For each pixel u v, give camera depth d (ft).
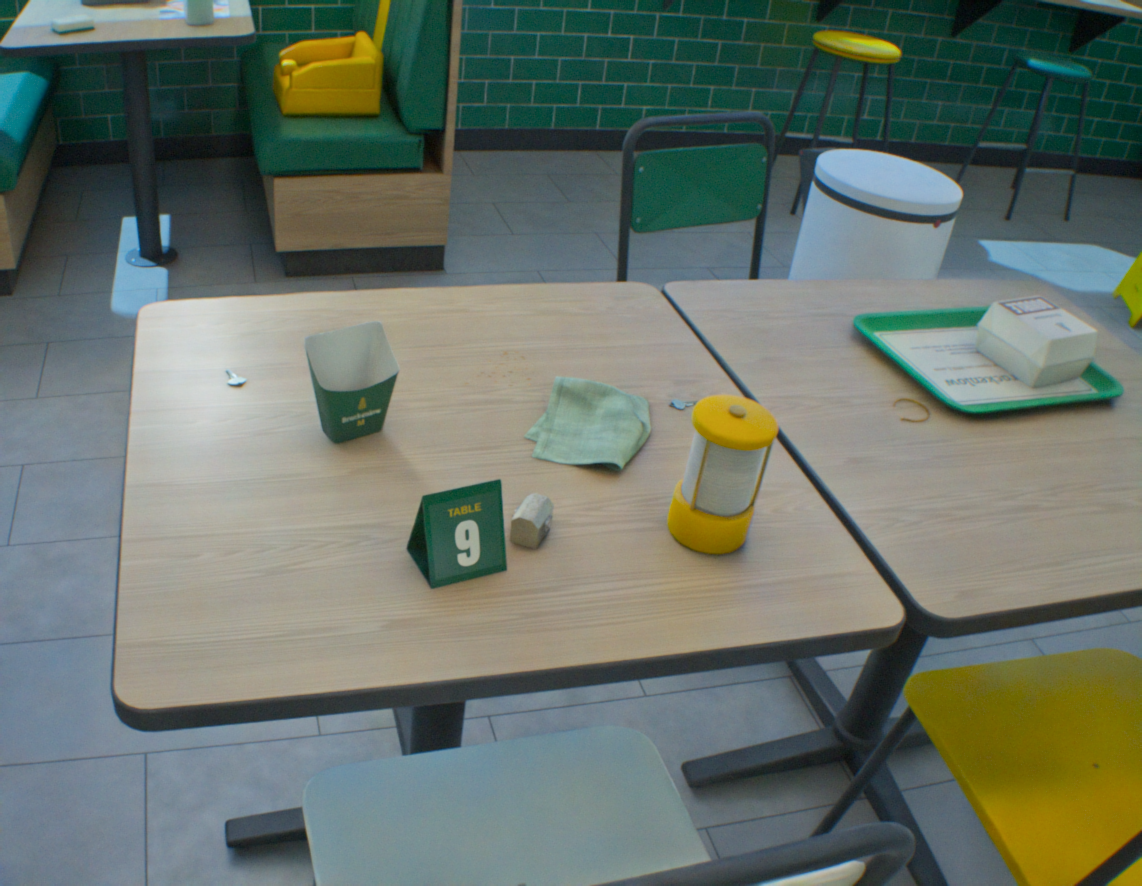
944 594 3.310
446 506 3.154
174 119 12.822
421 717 4.809
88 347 9.210
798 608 3.227
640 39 13.242
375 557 3.330
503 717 6.045
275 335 4.446
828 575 3.361
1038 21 13.873
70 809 5.373
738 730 6.028
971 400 4.321
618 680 3.058
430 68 9.302
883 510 3.663
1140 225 13.968
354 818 3.666
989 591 3.332
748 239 11.958
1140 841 3.007
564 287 4.955
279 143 9.481
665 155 6.463
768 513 3.613
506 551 3.383
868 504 3.687
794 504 3.663
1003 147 15.192
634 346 4.523
